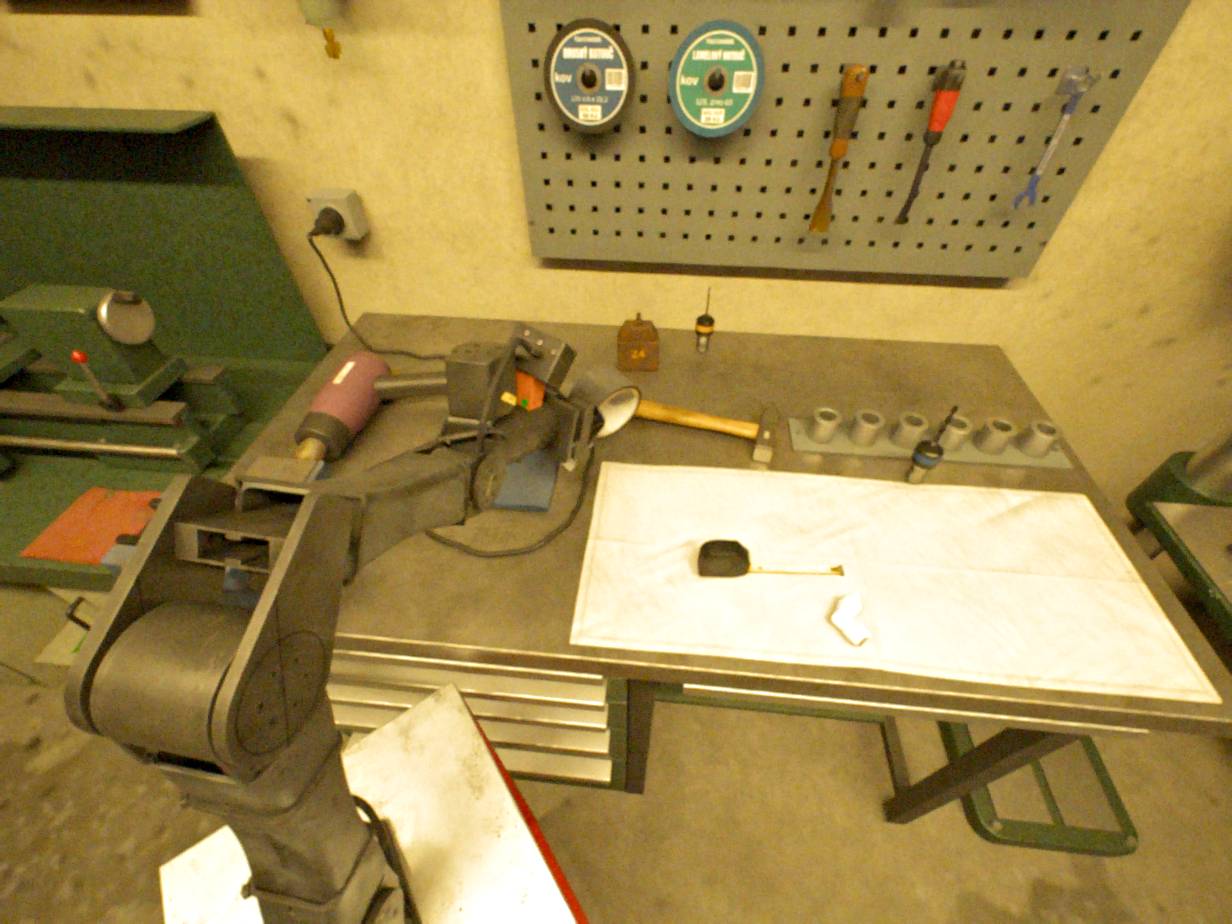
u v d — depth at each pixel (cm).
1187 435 110.4
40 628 136.3
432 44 74.7
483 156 84.7
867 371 92.7
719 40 66.3
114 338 71.5
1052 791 119.3
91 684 22.5
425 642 58.2
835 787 125.3
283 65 78.4
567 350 54.4
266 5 73.4
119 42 78.3
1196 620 136.4
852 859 115.7
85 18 76.6
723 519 69.9
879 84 70.5
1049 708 54.1
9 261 98.0
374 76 78.2
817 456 78.2
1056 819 116.2
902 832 119.1
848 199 81.1
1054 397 106.9
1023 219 80.7
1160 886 112.5
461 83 77.8
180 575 26.0
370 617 60.3
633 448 79.4
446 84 78.1
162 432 82.1
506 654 57.8
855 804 122.9
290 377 104.9
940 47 67.2
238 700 21.8
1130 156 76.2
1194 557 75.4
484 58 75.3
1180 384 101.9
